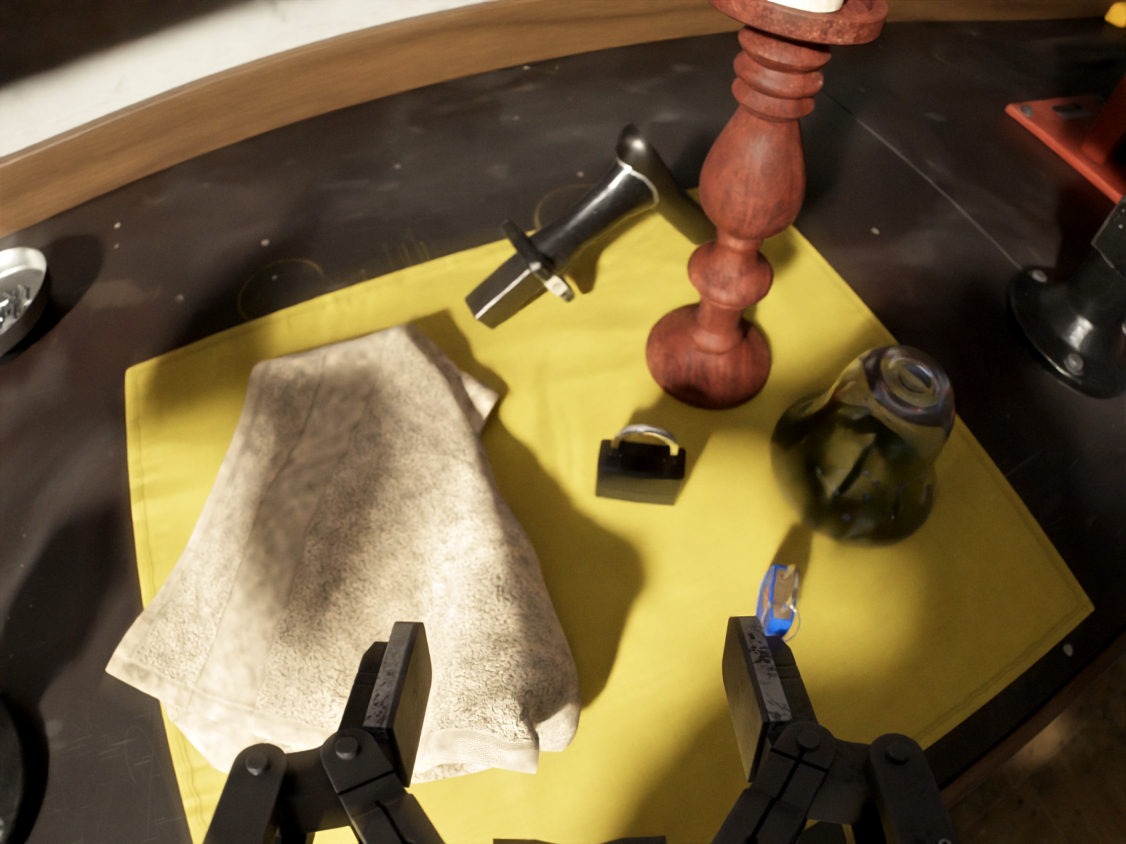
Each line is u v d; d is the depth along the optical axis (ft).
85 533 1.089
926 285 1.476
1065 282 1.361
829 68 2.090
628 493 1.114
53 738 0.872
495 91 1.914
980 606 1.032
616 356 1.328
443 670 0.814
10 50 1.301
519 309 1.395
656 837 0.353
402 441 1.104
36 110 1.436
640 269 1.467
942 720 0.926
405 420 1.131
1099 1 2.761
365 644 0.910
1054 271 1.483
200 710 0.857
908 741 0.392
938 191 1.701
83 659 0.954
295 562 0.962
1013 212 1.675
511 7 1.828
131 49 1.457
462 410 1.173
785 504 1.148
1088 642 0.984
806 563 1.086
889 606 1.039
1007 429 1.247
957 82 2.135
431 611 0.942
